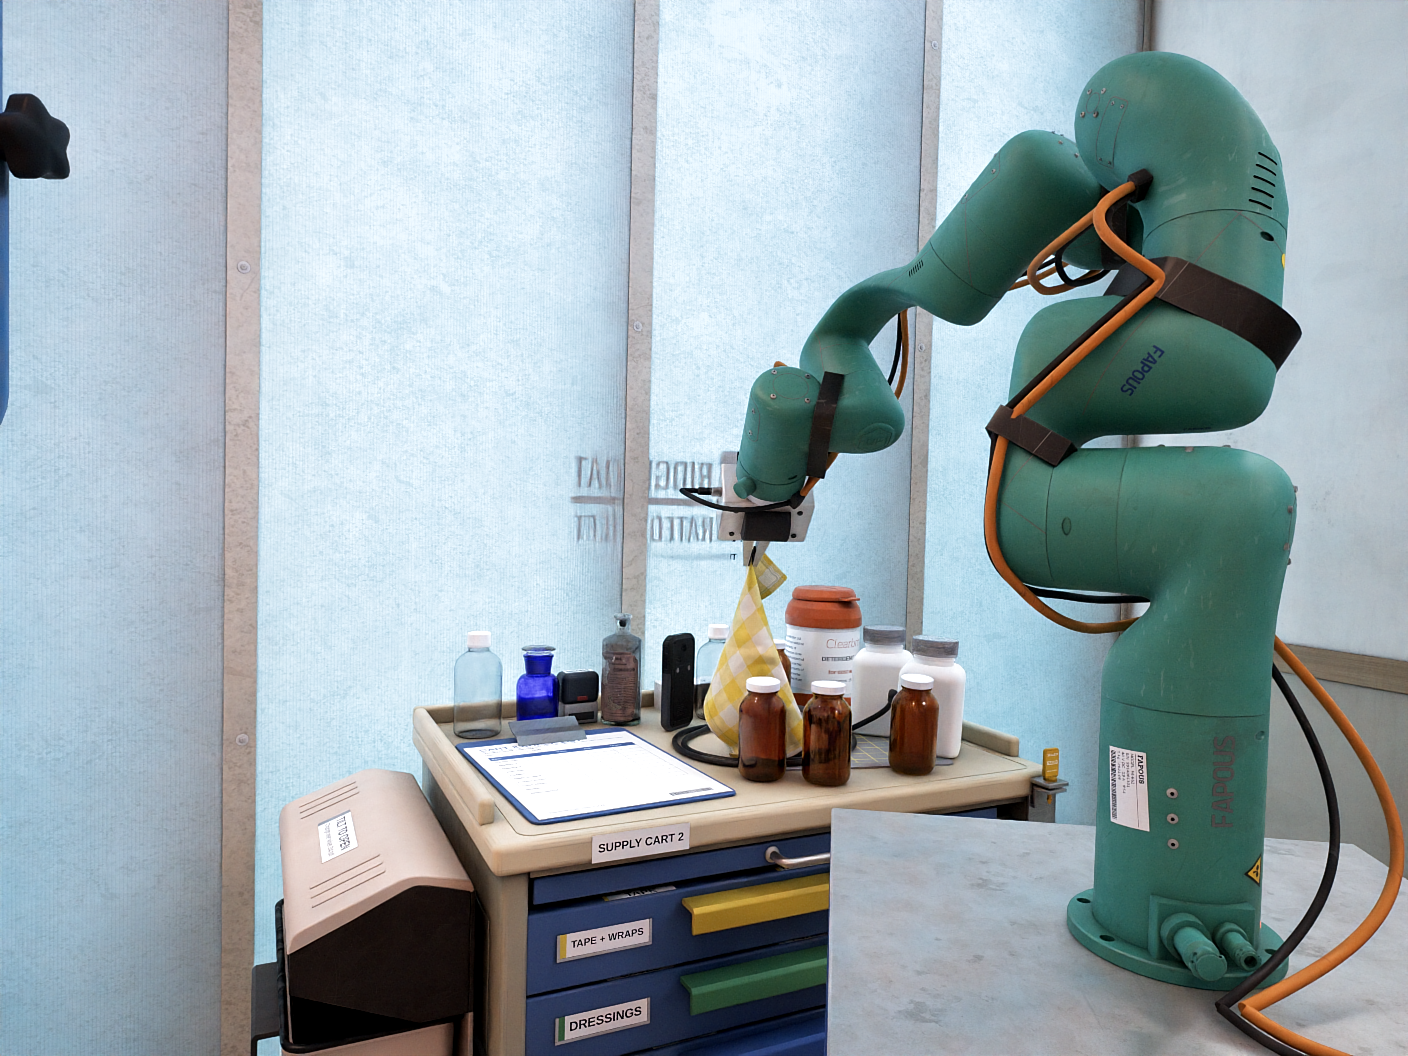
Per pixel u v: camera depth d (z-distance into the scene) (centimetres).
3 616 118.0
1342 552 165.0
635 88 151.3
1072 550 58.4
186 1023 128.7
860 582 174.8
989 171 77.6
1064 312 62.1
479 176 141.4
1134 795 56.5
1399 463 156.8
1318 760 58.0
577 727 120.9
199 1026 129.5
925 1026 48.8
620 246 151.5
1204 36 190.0
